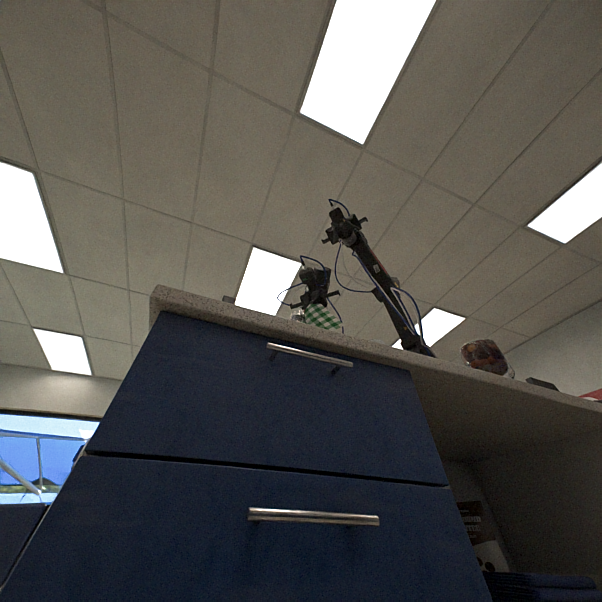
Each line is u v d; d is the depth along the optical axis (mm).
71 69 1784
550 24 1672
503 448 1014
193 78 1801
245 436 371
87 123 1983
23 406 3974
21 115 1958
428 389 679
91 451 302
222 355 443
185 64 1754
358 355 566
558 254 2845
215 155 2129
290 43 1687
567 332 3542
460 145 2097
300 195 2366
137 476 300
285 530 318
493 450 1033
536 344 3818
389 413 498
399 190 2341
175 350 417
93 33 1671
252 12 1601
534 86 1865
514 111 1956
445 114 1955
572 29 1691
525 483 986
